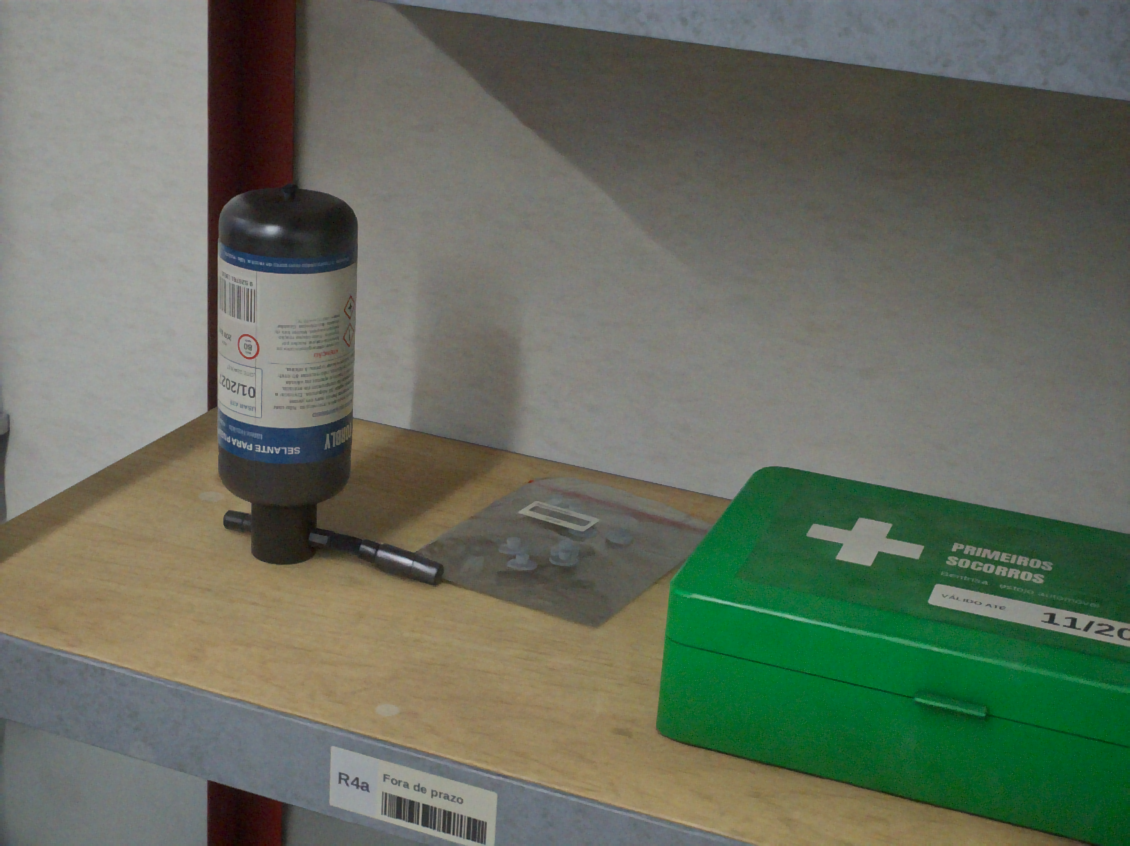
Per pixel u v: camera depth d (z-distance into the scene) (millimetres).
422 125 1102
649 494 1086
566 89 1061
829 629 778
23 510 1315
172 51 1152
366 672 864
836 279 1034
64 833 1398
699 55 1024
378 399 1173
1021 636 776
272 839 1310
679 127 1042
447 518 1034
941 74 628
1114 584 831
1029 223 984
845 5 633
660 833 766
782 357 1060
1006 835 772
